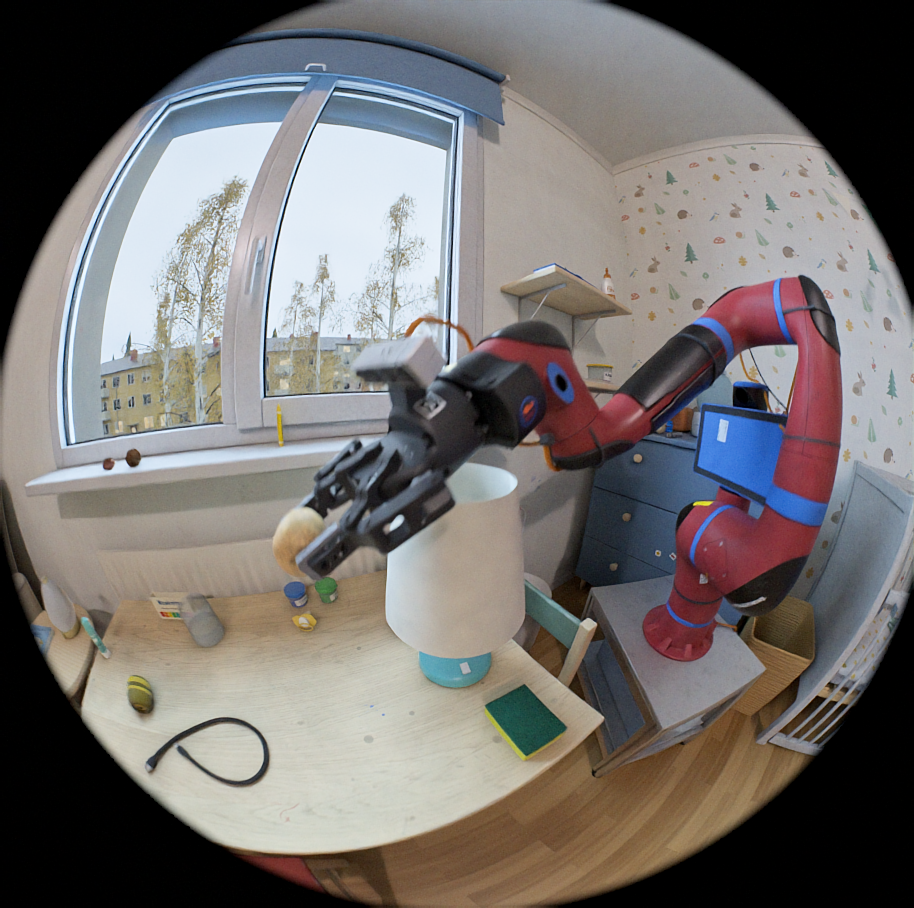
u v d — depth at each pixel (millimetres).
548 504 1063
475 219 638
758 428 306
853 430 306
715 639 390
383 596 534
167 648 219
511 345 250
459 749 218
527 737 215
